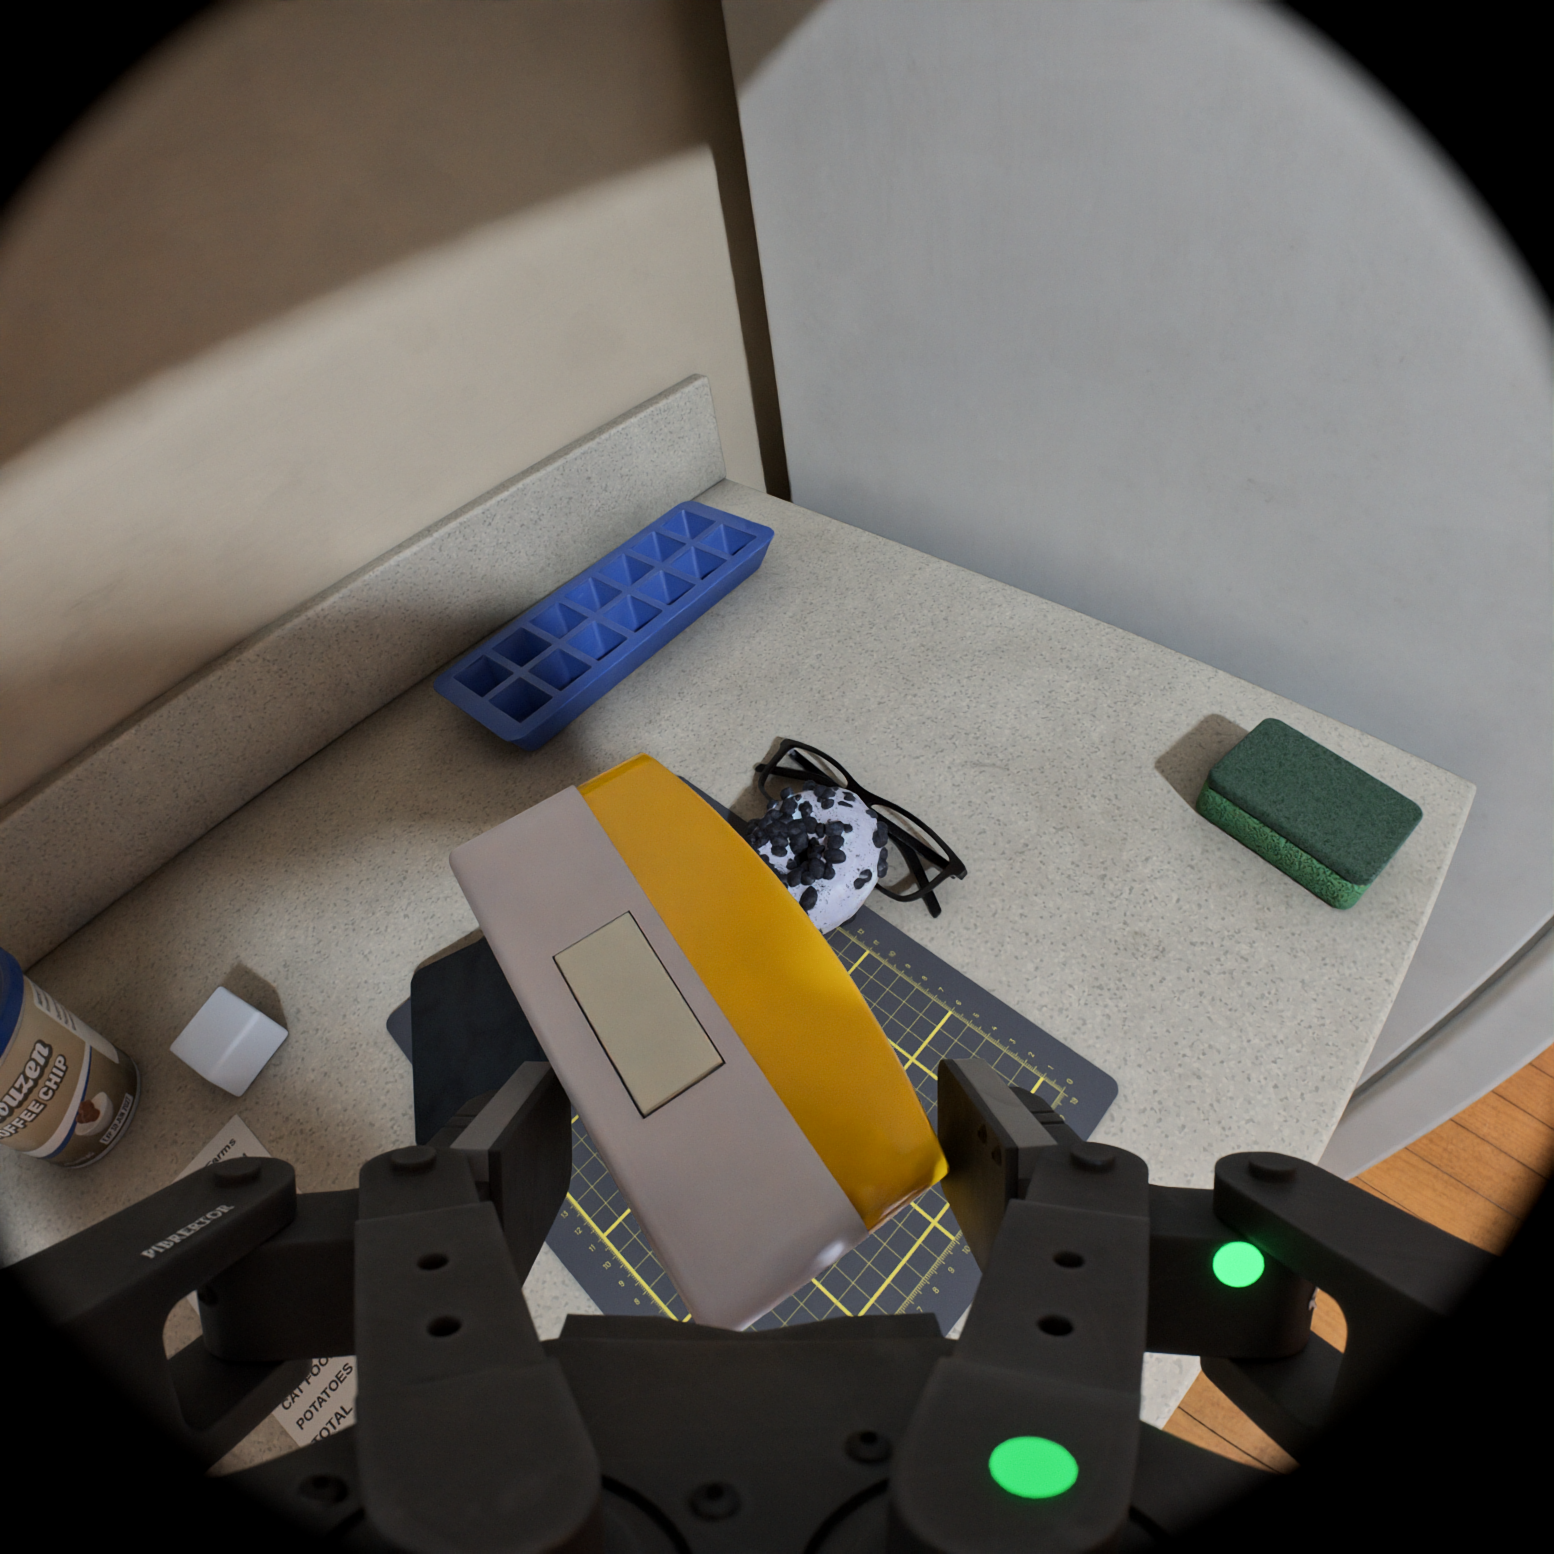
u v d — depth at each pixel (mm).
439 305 510
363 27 392
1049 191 416
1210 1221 78
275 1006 434
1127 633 529
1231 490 453
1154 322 424
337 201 435
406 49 415
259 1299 74
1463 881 484
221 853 521
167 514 450
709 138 589
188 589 478
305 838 519
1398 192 297
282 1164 84
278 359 455
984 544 622
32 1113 336
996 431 548
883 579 608
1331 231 331
